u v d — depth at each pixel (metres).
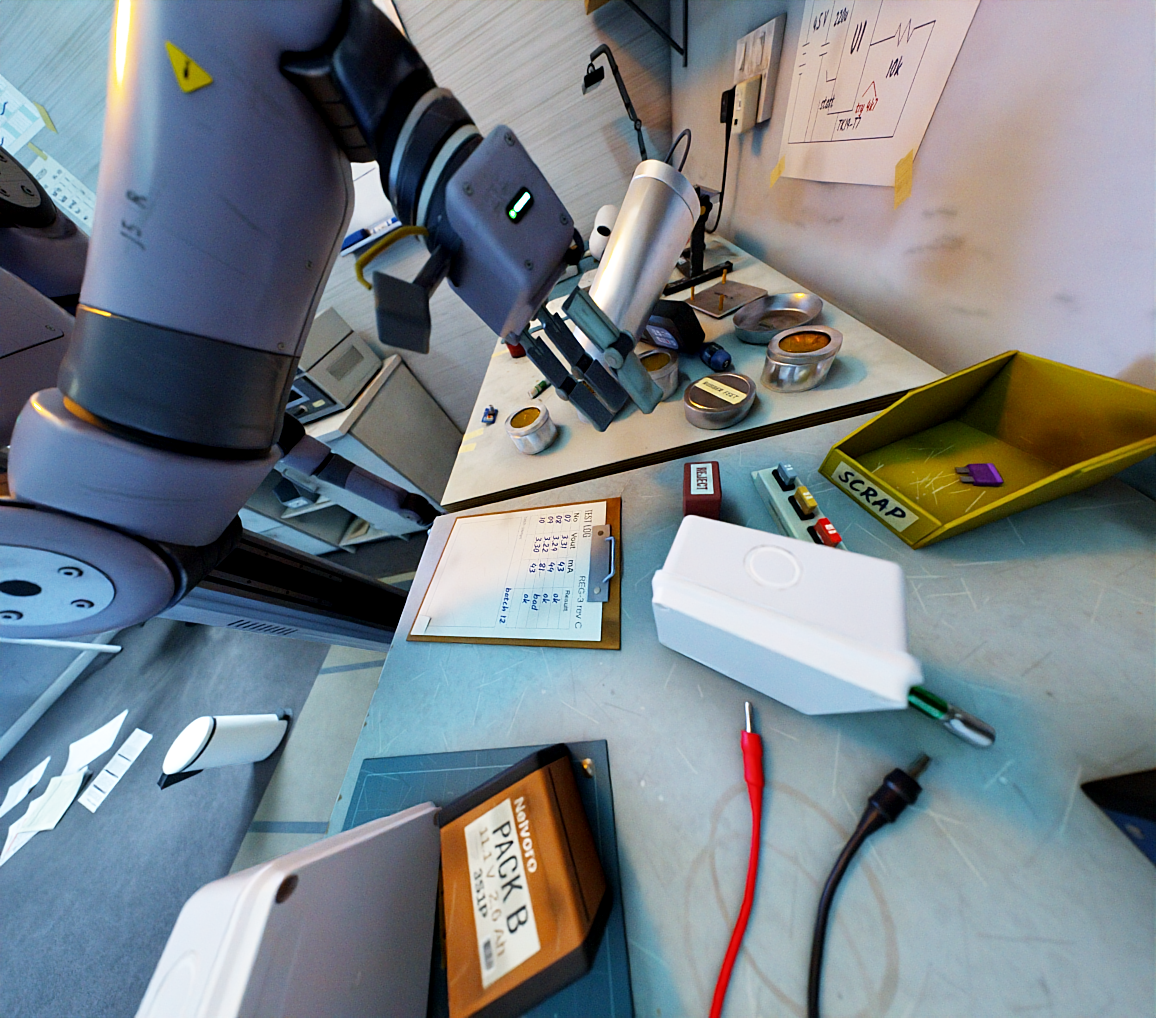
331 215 0.140
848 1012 0.112
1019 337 0.225
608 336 0.175
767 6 0.405
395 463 1.213
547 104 0.818
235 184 0.115
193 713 1.466
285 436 0.541
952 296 0.262
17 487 0.128
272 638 1.608
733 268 0.530
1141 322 0.172
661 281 0.308
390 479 1.249
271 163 0.117
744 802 0.151
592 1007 0.128
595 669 0.210
